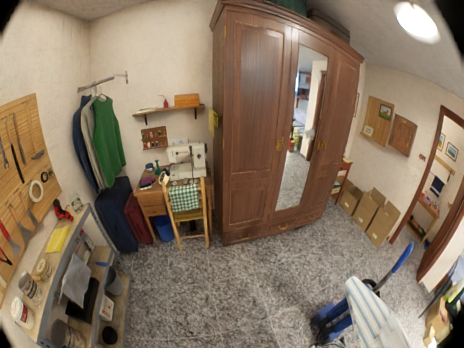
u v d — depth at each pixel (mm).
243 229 1505
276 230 1683
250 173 1203
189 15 958
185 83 1272
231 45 738
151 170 1461
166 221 1772
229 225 1428
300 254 1548
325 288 1170
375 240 1436
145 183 1230
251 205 1373
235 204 1319
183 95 1223
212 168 1771
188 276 1354
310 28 722
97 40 777
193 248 1631
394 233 1309
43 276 258
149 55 1050
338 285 1158
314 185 1494
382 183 1596
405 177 1144
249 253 1599
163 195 1274
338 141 1289
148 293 1147
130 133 1338
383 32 518
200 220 1987
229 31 692
